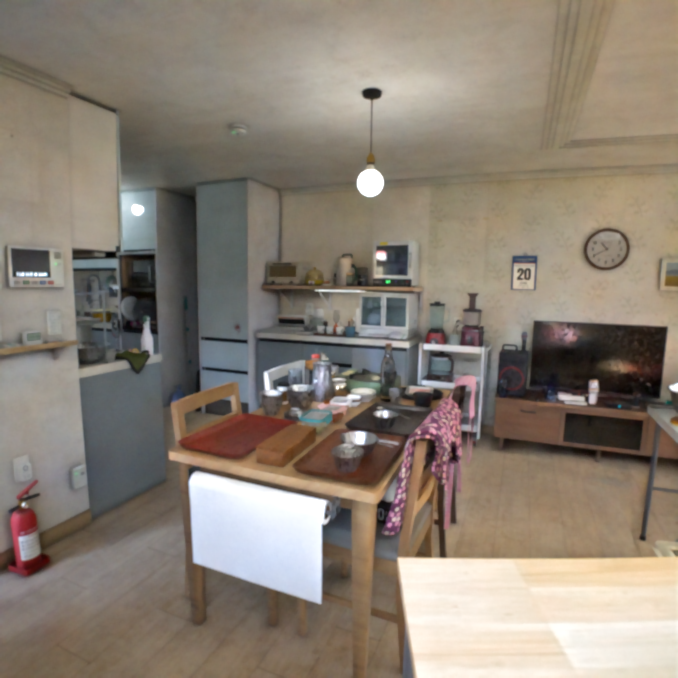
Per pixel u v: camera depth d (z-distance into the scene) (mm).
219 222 4114
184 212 4739
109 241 2399
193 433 1787
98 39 1647
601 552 2149
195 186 4317
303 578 1320
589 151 2960
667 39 1555
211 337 4353
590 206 3433
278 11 1491
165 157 3305
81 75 1945
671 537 2265
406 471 1327
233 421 1866
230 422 1850
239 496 1375
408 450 1316
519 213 3643
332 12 1495
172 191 4552
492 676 525
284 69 1921
